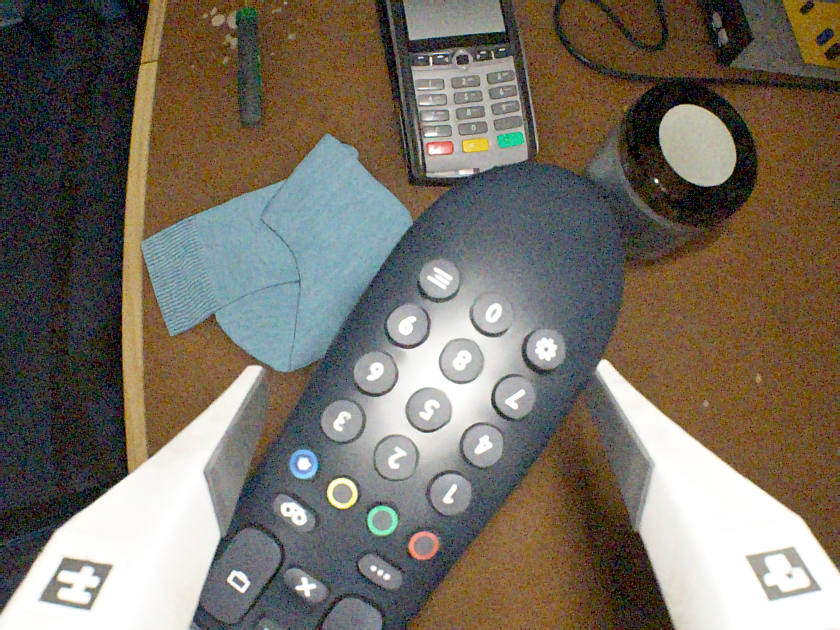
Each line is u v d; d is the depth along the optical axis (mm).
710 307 370
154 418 356
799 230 378
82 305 1265
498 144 339
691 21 397
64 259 1278
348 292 358
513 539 351
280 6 392
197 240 363
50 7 1367
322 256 356
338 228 359
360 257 361
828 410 362
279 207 359
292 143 378
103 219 1290
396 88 351
